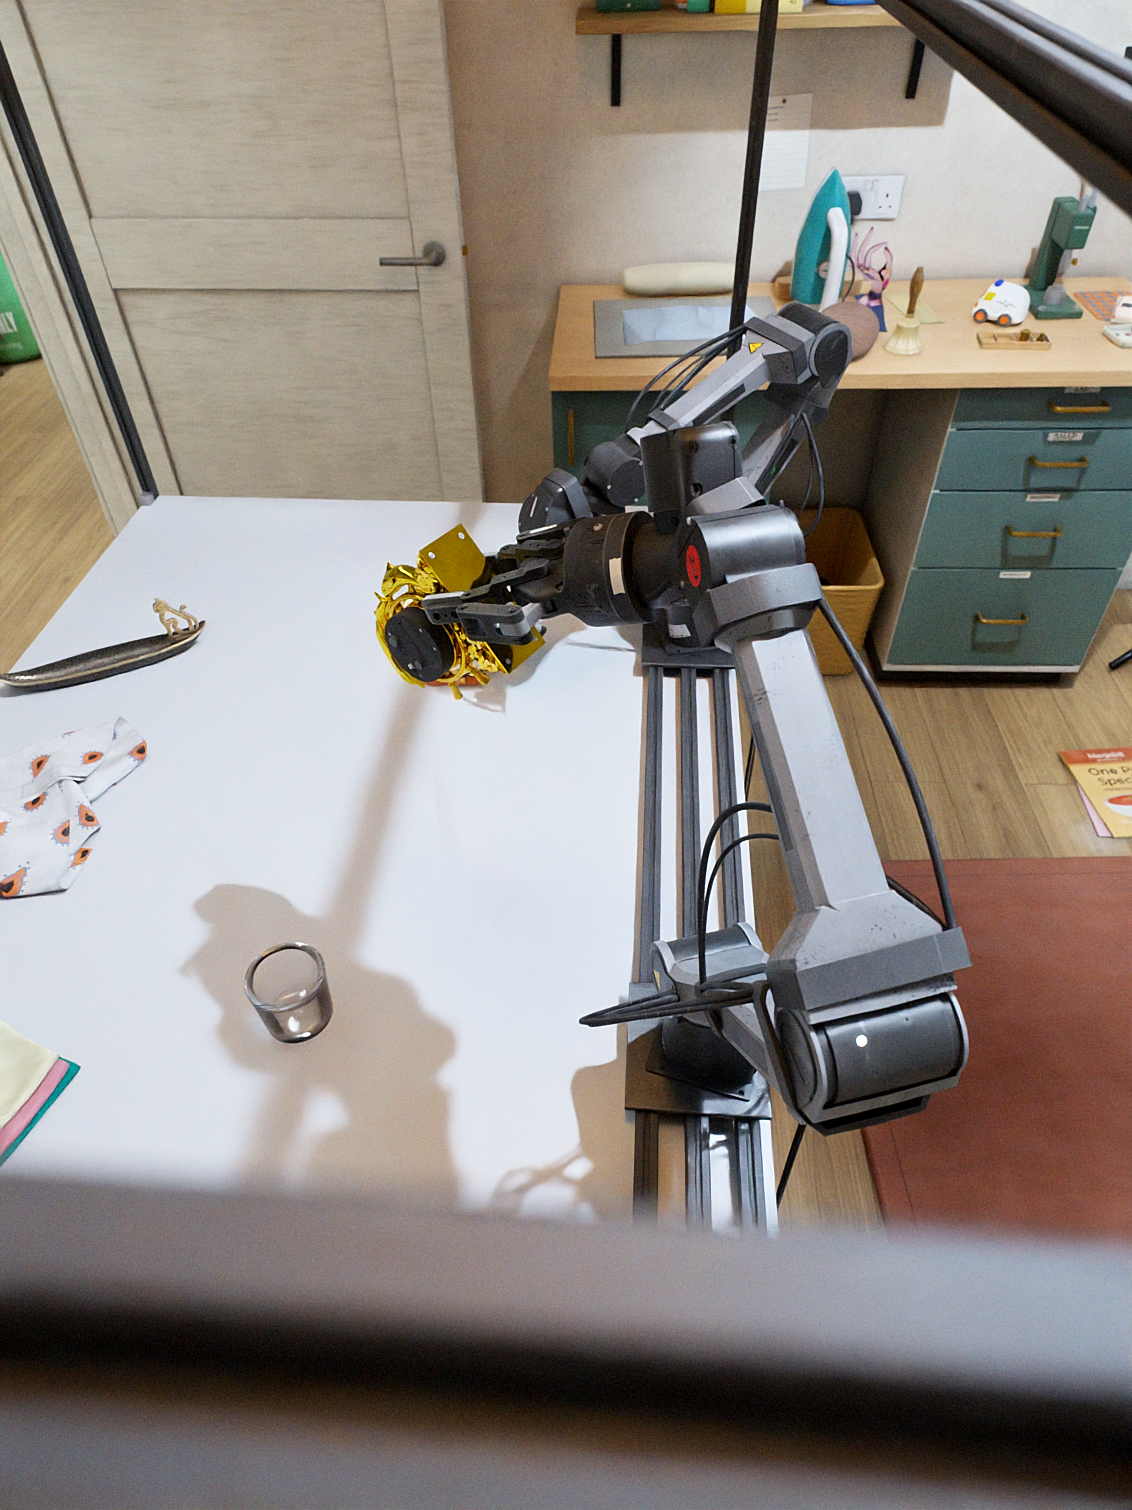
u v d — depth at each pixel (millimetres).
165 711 1274
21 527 3333
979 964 1946
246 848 1095
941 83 2074
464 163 2219
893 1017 483
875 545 2617
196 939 1005
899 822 2240
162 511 1663
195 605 1452
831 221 2015
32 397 4131
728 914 985
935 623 2415
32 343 4384
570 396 2057
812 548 2771
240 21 1947
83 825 1108
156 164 2139
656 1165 801
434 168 2087
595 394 2051
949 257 2307
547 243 2327
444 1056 900
